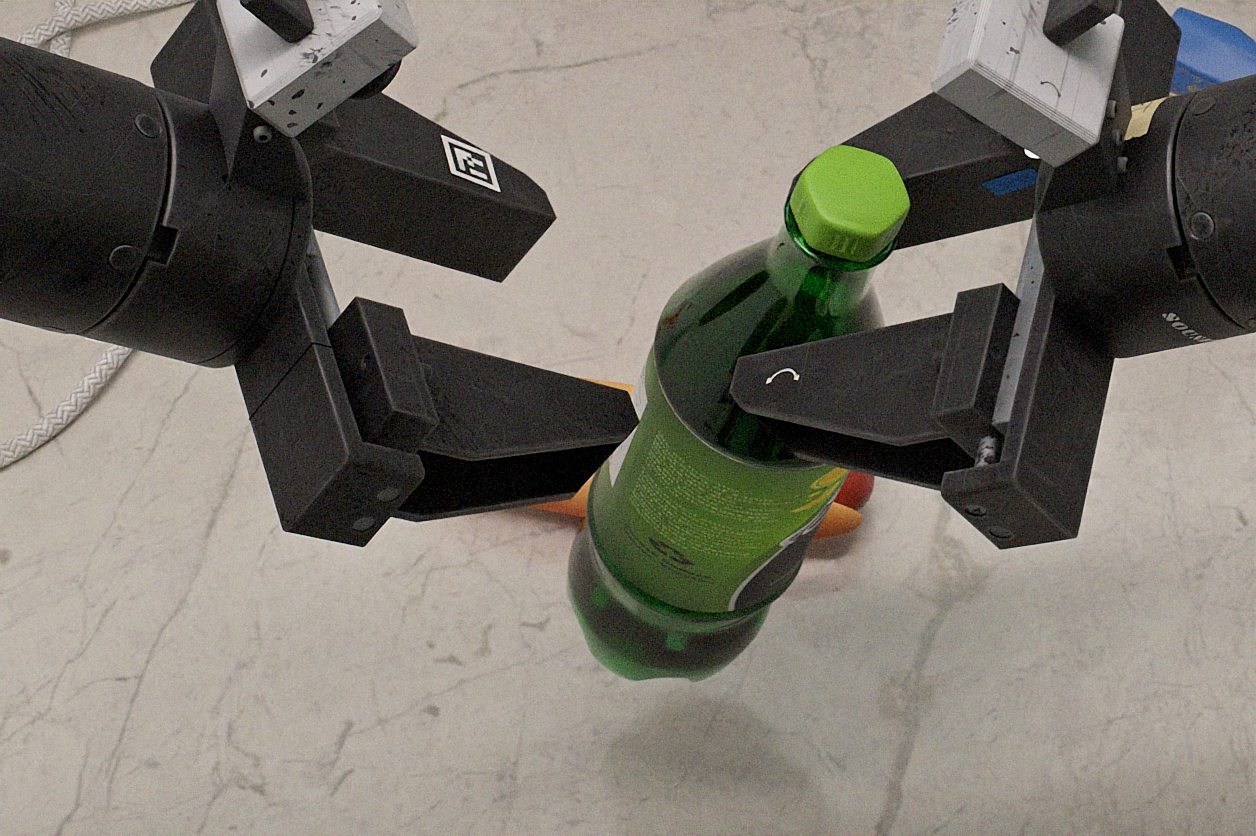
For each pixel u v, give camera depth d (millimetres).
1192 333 639
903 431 643
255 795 847
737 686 880
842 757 866
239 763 854
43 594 888
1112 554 917
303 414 596
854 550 914
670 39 1049
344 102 683
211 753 856
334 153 665
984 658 891
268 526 908
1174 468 940
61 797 843
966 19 604
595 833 846
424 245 700
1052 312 639
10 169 560
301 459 592
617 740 866
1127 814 858
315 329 605
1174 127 631
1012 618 901
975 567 912
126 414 933
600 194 1002
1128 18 696
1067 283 639
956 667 888
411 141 691
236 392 941
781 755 866
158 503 912
